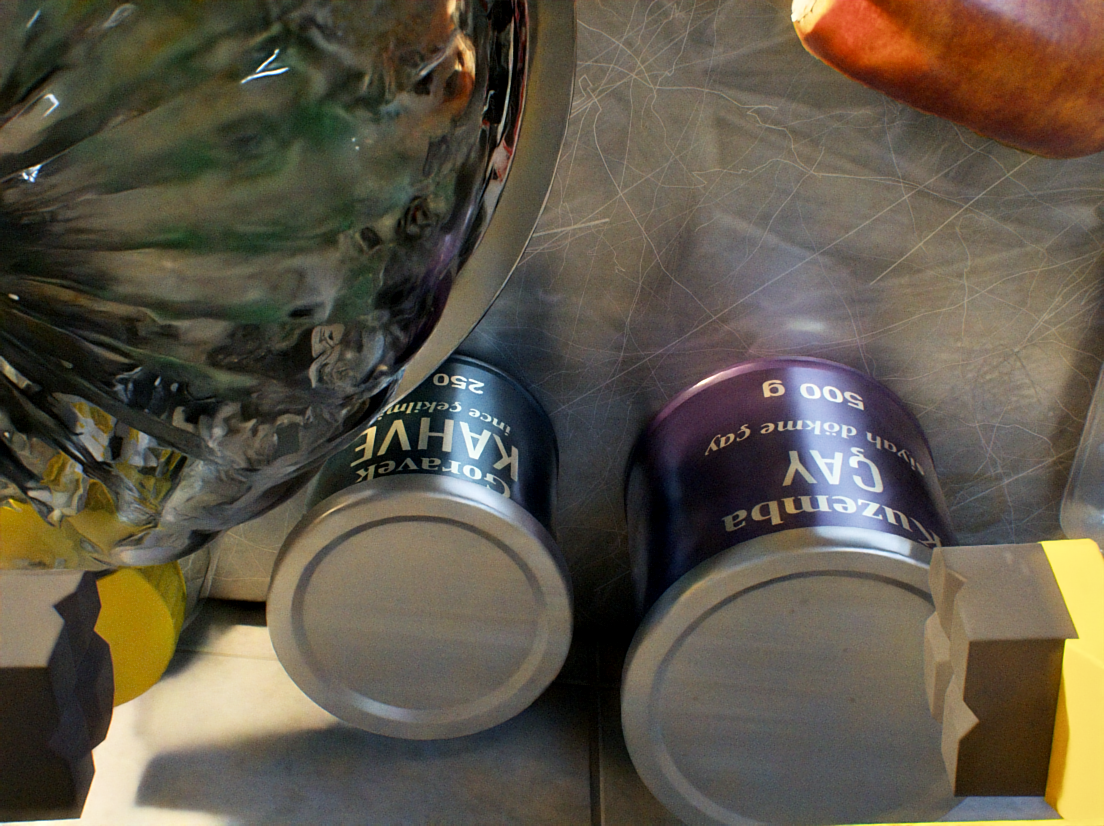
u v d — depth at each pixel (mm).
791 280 711
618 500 762
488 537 641
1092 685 156
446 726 682
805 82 670
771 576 611
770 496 646
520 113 536
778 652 630
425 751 738
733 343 725
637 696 636
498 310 717
